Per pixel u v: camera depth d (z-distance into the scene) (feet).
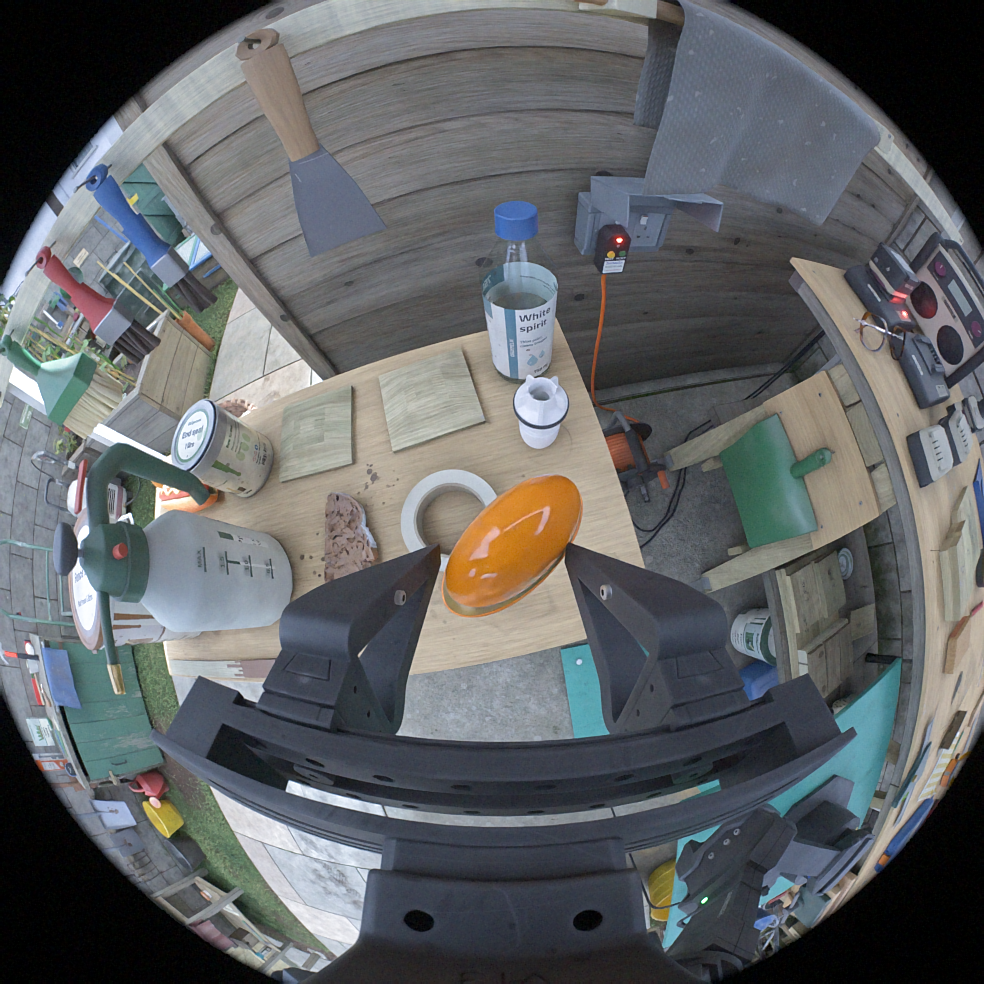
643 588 0.282
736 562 2.629
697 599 0.244
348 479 1.384
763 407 1.908
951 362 0.648
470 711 3.185
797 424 1.576
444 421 1.370
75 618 0.587
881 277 0.752
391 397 1.419
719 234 1.768
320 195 0.588
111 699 2.316
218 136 0.522
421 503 1.253
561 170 1.326
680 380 3.961
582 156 1.223
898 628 2.171
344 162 1.009
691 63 0.214
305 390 1.528
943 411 0.777
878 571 2.723
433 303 2.170
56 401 0.497
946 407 0.779
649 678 0.225
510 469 1.344
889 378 0.856
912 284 0.598
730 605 3.242
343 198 0.625
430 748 0.174
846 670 1.716
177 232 6.391
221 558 0.868
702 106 0.340
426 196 1.365
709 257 2.017
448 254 1.792
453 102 0.838
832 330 1.050
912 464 0.746
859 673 1.889
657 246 1.766
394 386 1.420
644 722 0.219
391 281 1.878
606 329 2.872
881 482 1.003
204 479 1.103
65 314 2.345
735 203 1.451
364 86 0.633
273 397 4.389
